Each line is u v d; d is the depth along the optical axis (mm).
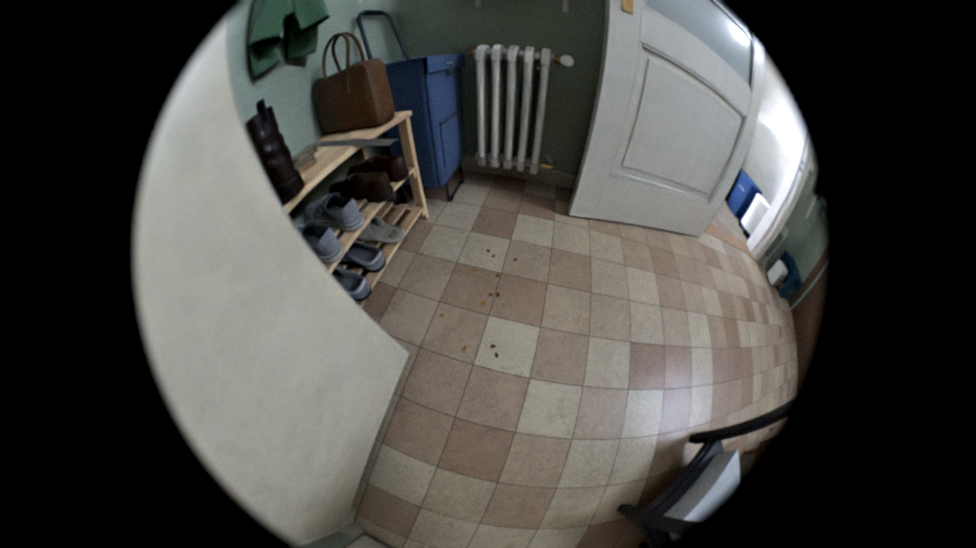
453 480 355
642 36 299
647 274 753
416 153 787
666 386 460
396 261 818
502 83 711
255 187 109
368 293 620
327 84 401
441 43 684
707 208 722
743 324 498
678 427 345
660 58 339
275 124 213
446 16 563
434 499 307
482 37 635
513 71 610
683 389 431
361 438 297
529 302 705
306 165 378
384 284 752
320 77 440
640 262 793
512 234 897
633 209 859
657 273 753
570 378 539
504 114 921
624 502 219
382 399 384
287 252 160
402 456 393
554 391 519
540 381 542
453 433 451
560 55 619
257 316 125
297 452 132
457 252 842
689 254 813
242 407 79
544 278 762
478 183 1134
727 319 548
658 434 357
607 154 692
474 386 540
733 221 1036
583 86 696
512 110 738
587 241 870
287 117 402
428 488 332
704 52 200
